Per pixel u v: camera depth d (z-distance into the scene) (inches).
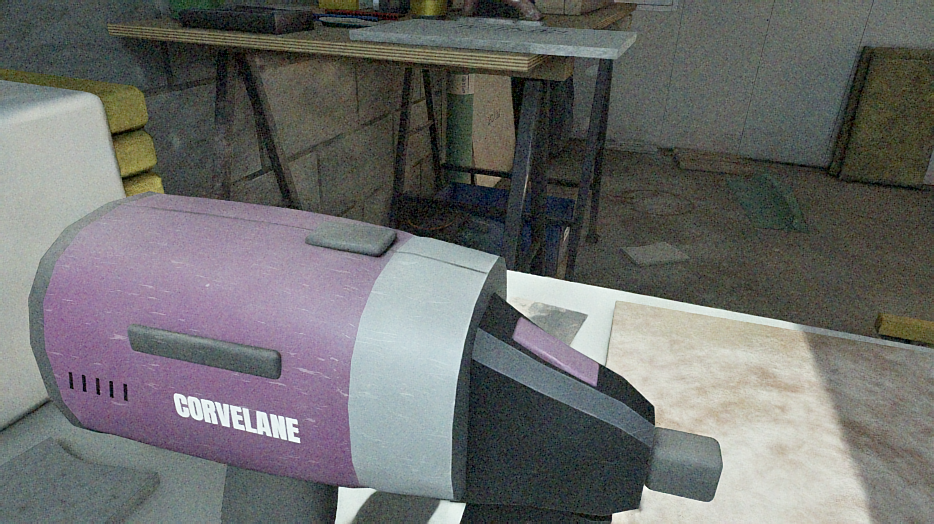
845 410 20.31
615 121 130.67
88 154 19.69
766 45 115.23
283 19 33.65
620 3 69.96
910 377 22.08
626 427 7.20
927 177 112.39
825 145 118.72
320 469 7.23
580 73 129.09
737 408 20.24
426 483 6.96
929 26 105.77
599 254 82.09
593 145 66.35
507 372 7.03
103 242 7.53
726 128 123.60
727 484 17.26
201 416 7.17
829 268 80.04
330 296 6.75
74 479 16.82
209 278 6.99
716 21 116.45
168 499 16.86
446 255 7.51
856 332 66.02
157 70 42.01
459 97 86.29
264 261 7.07
